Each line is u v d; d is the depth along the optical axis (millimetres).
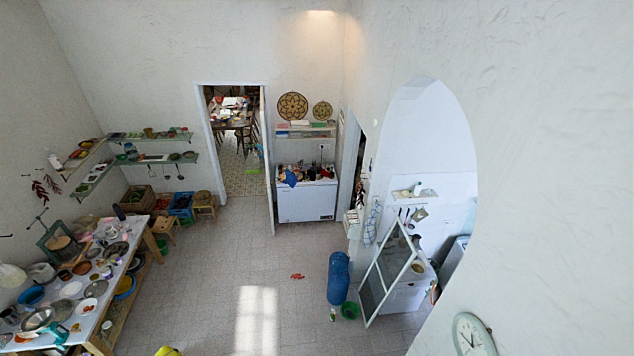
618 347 713
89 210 3461
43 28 2909
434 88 2184
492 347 1127
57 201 2983
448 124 2413
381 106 2317
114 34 3130
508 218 1046
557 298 869
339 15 3333
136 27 3119
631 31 656
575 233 805
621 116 683
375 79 2431
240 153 6261
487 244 1163
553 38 843
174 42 3262
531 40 916
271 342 3124
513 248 1030
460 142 2554
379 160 2549
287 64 3594
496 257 1116
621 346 706
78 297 2547
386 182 2731
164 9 3054
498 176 1085
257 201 5001
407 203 2952
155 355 2710
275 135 4080
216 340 3110
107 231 2972
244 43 3373
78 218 3157
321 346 3118
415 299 3234
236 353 3016
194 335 3139
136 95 3565
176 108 3739
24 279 2333
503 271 1083
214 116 5770
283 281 3744
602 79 720
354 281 3774
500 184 1077
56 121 3020
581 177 782
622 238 693
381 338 3221
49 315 2144
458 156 2656
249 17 3214
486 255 1172
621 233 695
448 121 2394
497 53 1061
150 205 4308
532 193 939
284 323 3299
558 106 837
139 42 3212
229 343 3092
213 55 3406
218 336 3145
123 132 3803
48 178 2825
